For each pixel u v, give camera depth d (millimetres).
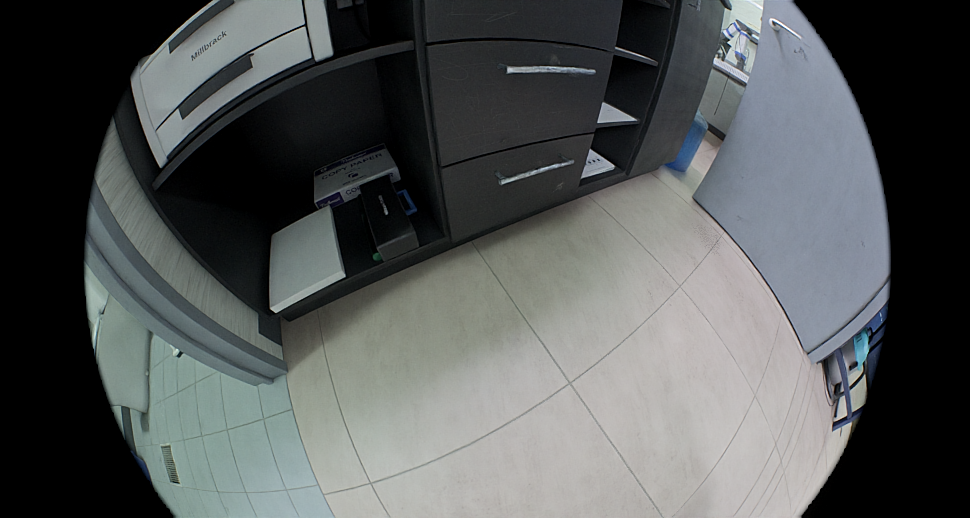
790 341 460
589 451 400
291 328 543
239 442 317
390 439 413
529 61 331
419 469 380
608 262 688
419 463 388
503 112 394
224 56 110
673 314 583
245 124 446
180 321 189
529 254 701
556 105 431
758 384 409
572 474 372
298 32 166
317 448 374
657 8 329
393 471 371
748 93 416
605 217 803
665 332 553
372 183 644
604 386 484
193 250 230
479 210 561
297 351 507
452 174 447
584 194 859
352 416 433
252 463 294
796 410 280
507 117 406
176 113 97
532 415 454
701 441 363
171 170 133
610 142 796
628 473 356
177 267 201
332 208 667
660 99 549
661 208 854
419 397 472
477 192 515
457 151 414
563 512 320
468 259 688
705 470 308
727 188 714
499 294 625
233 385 411
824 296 306
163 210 146
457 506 335
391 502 326
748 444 304
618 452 392
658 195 907
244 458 293
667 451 370
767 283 634
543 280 651
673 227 792
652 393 462
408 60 306
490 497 349
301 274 495
